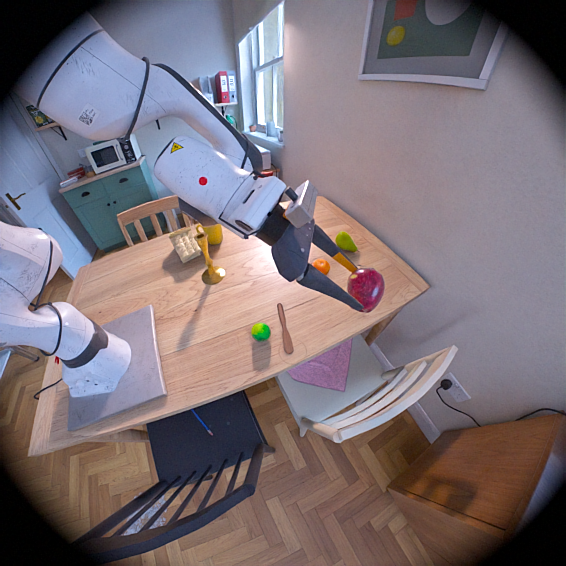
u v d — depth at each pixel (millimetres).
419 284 678
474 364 573
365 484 743
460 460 461
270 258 748
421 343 820
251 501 695
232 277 681
